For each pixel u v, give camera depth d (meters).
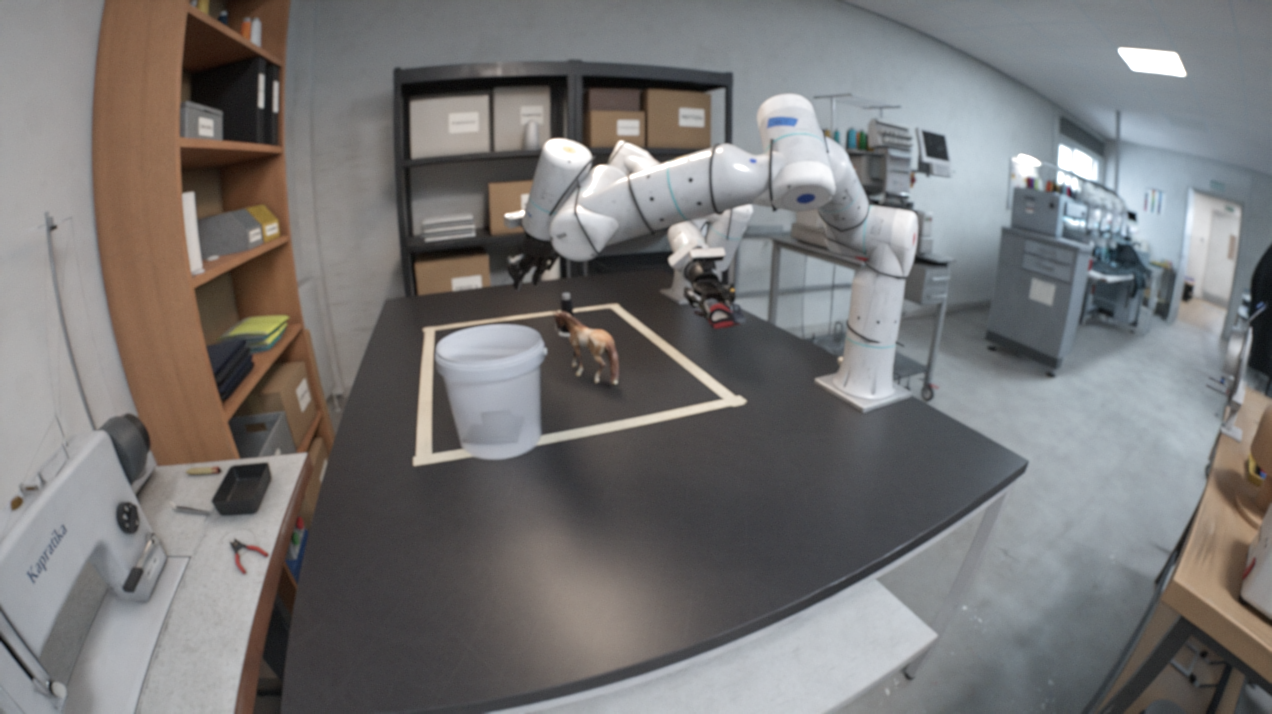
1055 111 4.630
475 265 2.405
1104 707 0.417
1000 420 2.441
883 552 0.631
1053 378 2.955
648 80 2.670
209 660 0.349
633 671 0.484
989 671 1.006
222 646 0.378
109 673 0.237
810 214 2.531
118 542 0.354
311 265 2.341
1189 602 0.296
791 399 1.114
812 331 3.929
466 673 0.447
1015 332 3.253
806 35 3.101
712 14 2.820
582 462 0.878
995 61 3.671
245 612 0.445
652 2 2.662
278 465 0.784
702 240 1.377
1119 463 1.841
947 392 2.829
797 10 3.010
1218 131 2.460
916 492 0.758
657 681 0.944
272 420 1.274
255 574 0.515
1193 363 3.078
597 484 0.816
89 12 0.356
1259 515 0.319
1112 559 1.257
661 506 0.762
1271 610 0.165
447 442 0.922
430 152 2.199
